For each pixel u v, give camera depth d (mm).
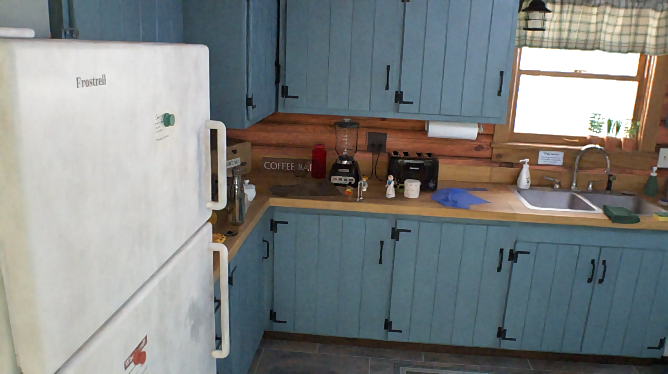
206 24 2160
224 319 1449
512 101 3040
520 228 2638
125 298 924
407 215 2673
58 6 1339
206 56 1289
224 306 1439
